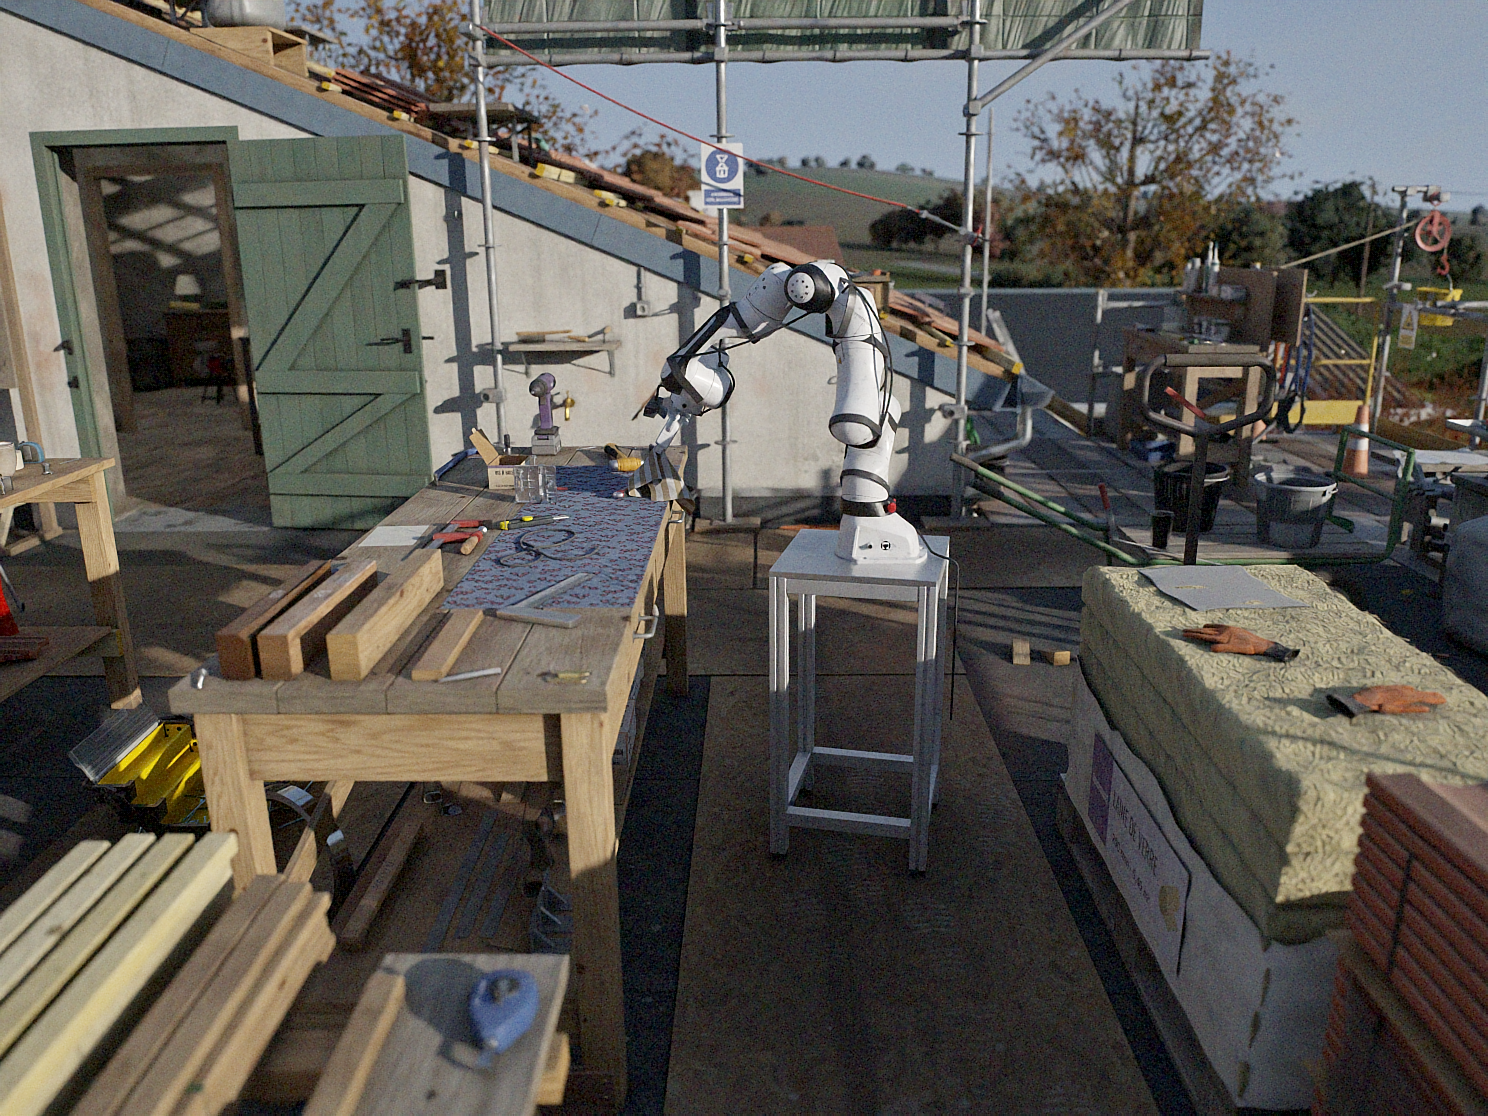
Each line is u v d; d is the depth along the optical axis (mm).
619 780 2812
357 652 1831
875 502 2710
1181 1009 2125
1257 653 2256
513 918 2285
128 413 9129
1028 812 3117
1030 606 4785
